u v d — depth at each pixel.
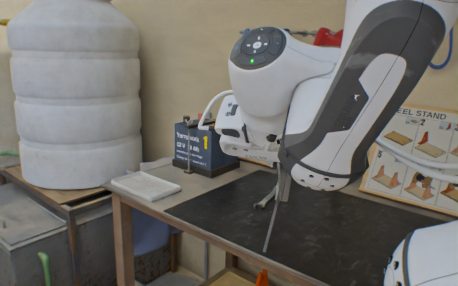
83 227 1.551
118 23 1.576
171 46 1.827
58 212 1.628
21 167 1.721
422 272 0.232
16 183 1.766
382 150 1.158
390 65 0.265
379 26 0.247
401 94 0.285
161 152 2.028
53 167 1.583
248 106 0.460
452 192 1.013
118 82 1.619
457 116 1.071
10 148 1.972
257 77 0.410
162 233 1.427
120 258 1.201
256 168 1.352
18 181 1.743
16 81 1.545
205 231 0.879
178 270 2.069
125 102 1.689
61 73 1.480
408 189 1.079
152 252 1.916
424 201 1.045
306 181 0.403
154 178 1.186
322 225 0.929
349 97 0.300
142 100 2.050
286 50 0.404
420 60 0.257
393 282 0.253
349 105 0.306
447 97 1.109
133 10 1.959
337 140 0.344
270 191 1.139
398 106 0.298
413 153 1.105
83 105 1.548
